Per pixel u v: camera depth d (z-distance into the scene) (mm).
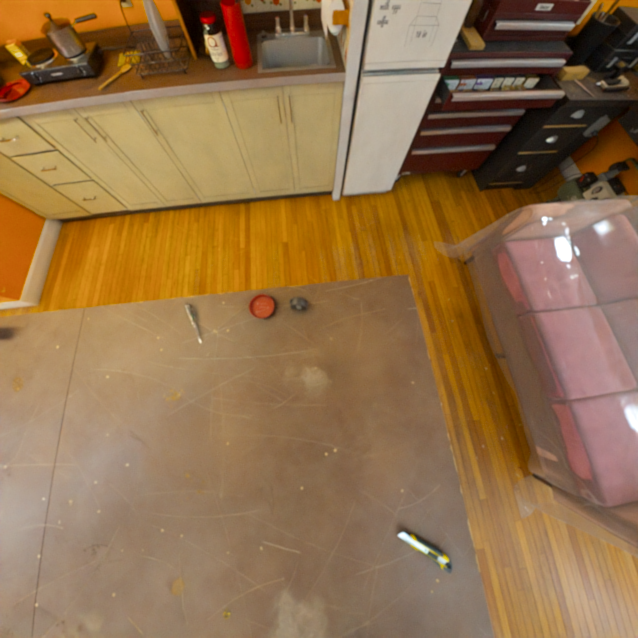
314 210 1916
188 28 1019
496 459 1345
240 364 679
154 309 733
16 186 1439
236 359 684
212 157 1444
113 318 724
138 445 610
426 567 528
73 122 1133
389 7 845
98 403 644
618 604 1112
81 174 1427
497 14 1034
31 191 1496
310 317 724
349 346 696
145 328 713
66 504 565
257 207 1927
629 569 1160
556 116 1335
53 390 654
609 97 1228
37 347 694
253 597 511
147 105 1109
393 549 540
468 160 1783
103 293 1685
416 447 610
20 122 1086
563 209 1131
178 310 732
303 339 702
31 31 1057
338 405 644
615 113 1335
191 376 668
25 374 668
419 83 1119
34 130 1142
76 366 676
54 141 1204
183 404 644
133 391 654
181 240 1827
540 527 1234
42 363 678
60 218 1776
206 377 667
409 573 525
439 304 1654
